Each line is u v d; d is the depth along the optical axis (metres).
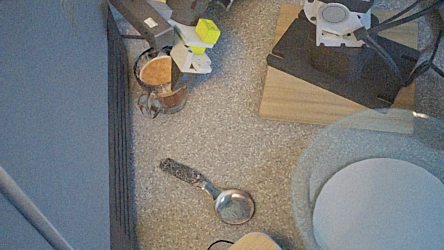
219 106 0.949
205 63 0.813
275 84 0.936
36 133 0.510
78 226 0.582
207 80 0.981
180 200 0.867
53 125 0.560
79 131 0.643
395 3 1.019
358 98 0.890
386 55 0.829
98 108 0.745
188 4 0.816
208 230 0.836
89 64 0.736
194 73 0.828
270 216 0.835
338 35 0.858
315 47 0.887
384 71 0.910
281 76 0.943
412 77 0.896
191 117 0.945
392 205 0.749
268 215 0.836
